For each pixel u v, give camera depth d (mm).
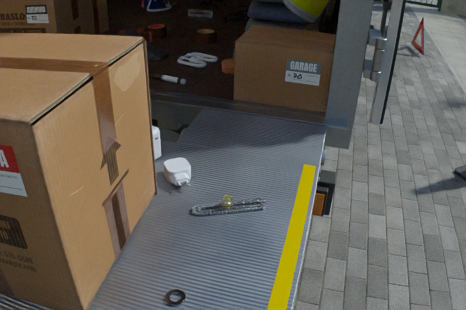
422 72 4292
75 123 538
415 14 7170
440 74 4277
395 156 2743
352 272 1845
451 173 2574
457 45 5451
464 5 7509
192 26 2176
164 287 684
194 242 781
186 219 838
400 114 3328
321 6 1327
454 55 4984
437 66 4518
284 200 900
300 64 1226
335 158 2702
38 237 536
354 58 1142
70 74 559
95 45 683
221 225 825
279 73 1260
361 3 1060
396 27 1055
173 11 2503
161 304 653
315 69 1221
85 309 626
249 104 1321
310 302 1698
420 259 1909
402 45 5160
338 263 1895
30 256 564
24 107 467
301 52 1208
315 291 1750
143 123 781
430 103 3560
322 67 1214
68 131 523
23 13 1506
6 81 540
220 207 874
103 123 616
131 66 690
